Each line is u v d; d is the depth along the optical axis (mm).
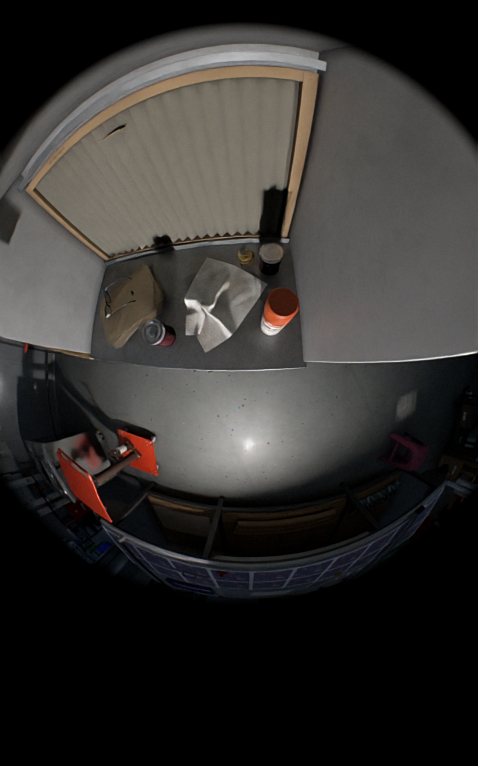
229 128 206
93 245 499
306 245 406
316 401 1231
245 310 535
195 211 465
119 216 414
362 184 137
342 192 189
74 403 1284
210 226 536
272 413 1234
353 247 200
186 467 1110
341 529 511
